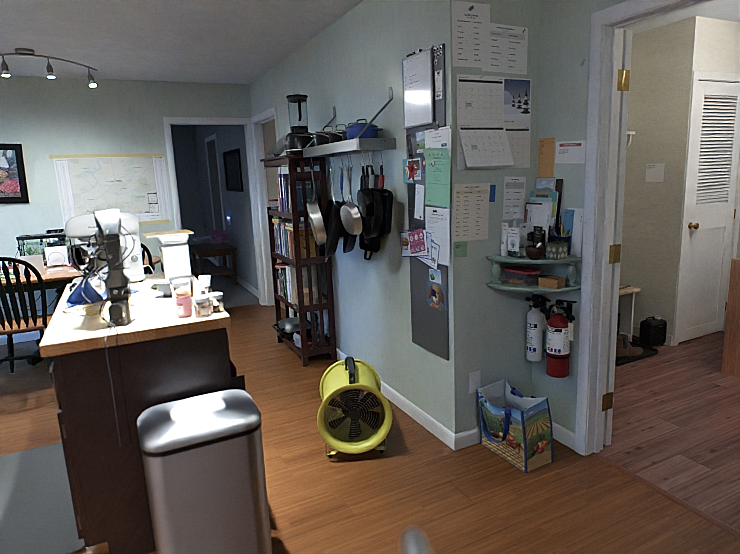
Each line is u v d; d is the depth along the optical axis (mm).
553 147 2542
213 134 7600
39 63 4188
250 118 5551
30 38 3476
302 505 2298
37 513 2292
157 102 5140
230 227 7398
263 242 5776
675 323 4037
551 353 2555
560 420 2730
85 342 1804
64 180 4886
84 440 1875
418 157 2658
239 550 1824
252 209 5794
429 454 2668
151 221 5282
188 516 1720
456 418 2682
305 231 3816
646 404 3117
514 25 2466
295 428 3004
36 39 3506
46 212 4862
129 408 1928
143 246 4225
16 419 3274
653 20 3683
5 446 2937
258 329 5001
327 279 3951
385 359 3334
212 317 2005
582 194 2421
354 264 3592
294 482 2474
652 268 4150
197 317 2015
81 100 4850
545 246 2534
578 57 2346
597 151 2309
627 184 4259
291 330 4270
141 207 5221
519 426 2445
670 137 3886
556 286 2435
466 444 2724
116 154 5047
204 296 2025
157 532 1714
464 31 2346
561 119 2477
